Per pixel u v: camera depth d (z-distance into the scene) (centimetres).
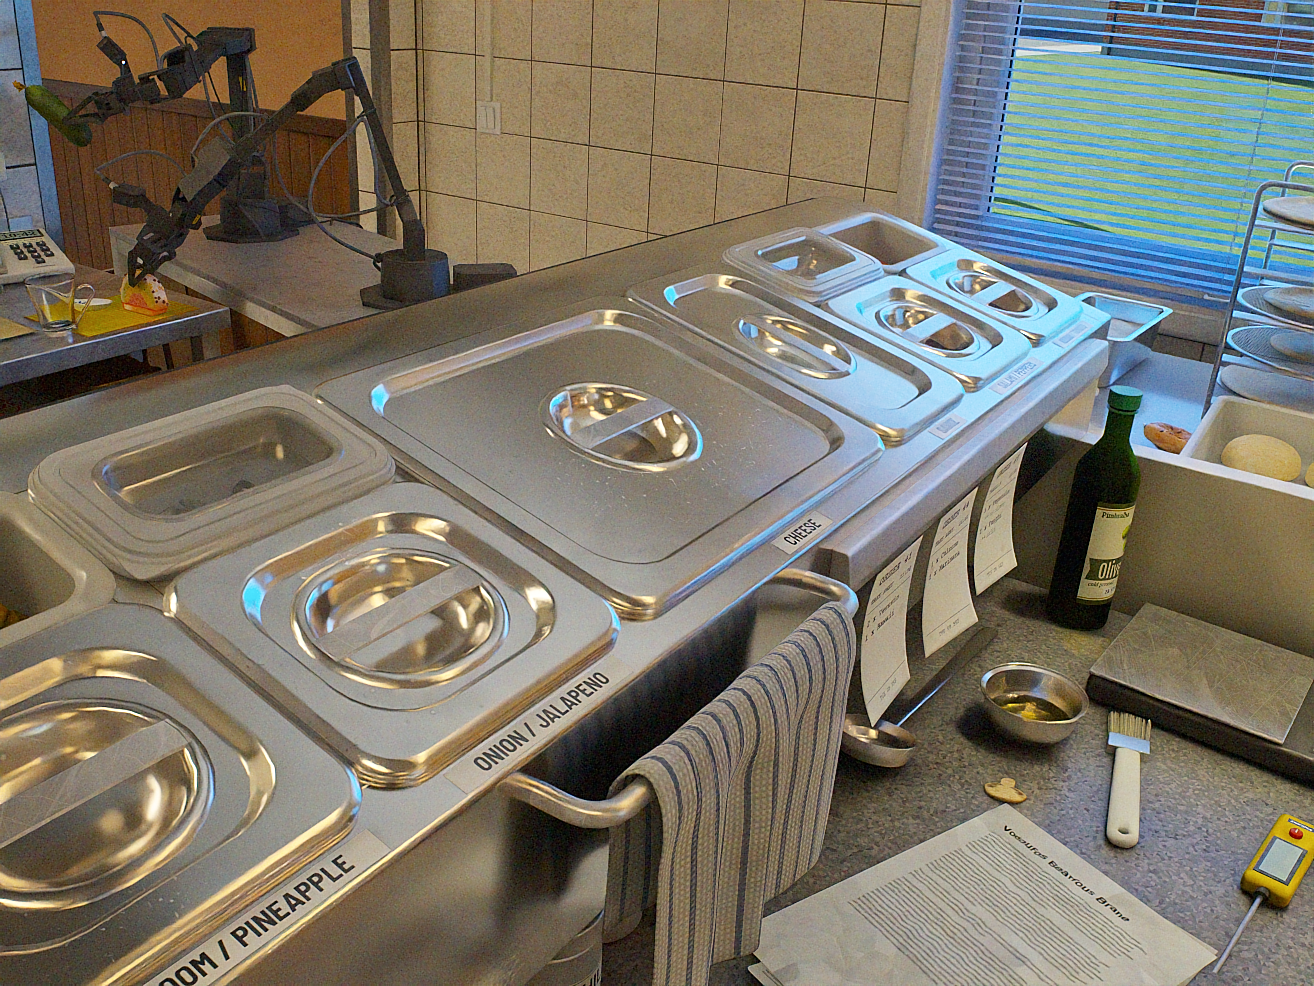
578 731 54.4
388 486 64.2
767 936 86.0
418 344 80.5
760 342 99.5
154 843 42.6
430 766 48.9
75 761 46.7
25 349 193.6
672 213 303.2
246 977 39.9
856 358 97.9
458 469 67.3
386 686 52.6
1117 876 93.7
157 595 53.8
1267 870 92.2
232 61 251.0
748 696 59.3
